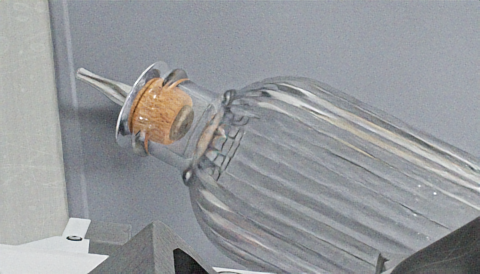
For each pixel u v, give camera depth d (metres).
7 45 0.432
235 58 0.433
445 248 0.132
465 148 0.428
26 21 0.434
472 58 0.436
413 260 0.133
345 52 0.435
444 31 0.438
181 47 0.433
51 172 0.421
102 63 0.430
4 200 0.418
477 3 0.442
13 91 0.428
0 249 0.236
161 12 0.436
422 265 0.131
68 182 0.419
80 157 0.421
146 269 0.130
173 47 0.433
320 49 0.435
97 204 0.418
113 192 0.419
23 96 0.428
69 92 0.427
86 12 0.434
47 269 0.229
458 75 0.435
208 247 0.416
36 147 0.423
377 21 0.438
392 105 0.431
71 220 0.286
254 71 0.432
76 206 0.417
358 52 0.435
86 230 0.280
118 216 0.417
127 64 0.430
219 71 0.431
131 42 0.432
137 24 0.434
